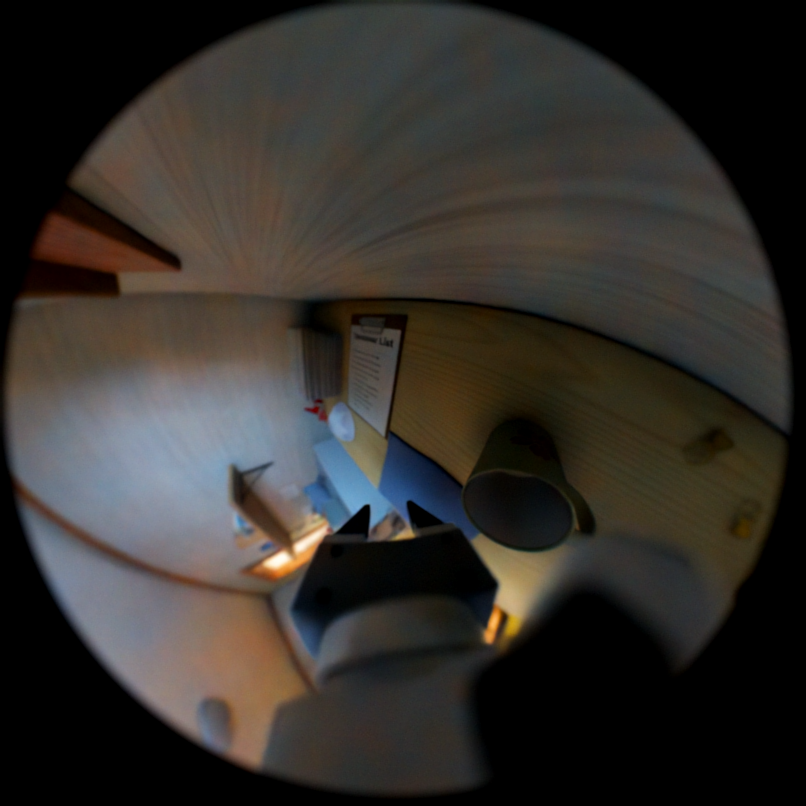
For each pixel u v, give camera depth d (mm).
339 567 53
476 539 251
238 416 586
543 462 93
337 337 461
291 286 287
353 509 633
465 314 201
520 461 98
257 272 175
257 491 793
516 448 117
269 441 759
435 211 53
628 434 88
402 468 374
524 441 124
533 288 93
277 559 1867
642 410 76
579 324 110
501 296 136
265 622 875
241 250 97
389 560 59
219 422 522
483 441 219
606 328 85
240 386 552
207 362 417
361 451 535
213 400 478
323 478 874
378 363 359
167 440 353
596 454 113
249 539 719
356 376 444
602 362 101
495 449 133
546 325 135
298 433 893
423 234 74
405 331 287
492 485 172
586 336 108
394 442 373
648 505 65
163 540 331
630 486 83
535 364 153
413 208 54
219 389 485
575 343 118
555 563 141
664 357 55
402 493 398
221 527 634
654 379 65
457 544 66
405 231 75
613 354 92
